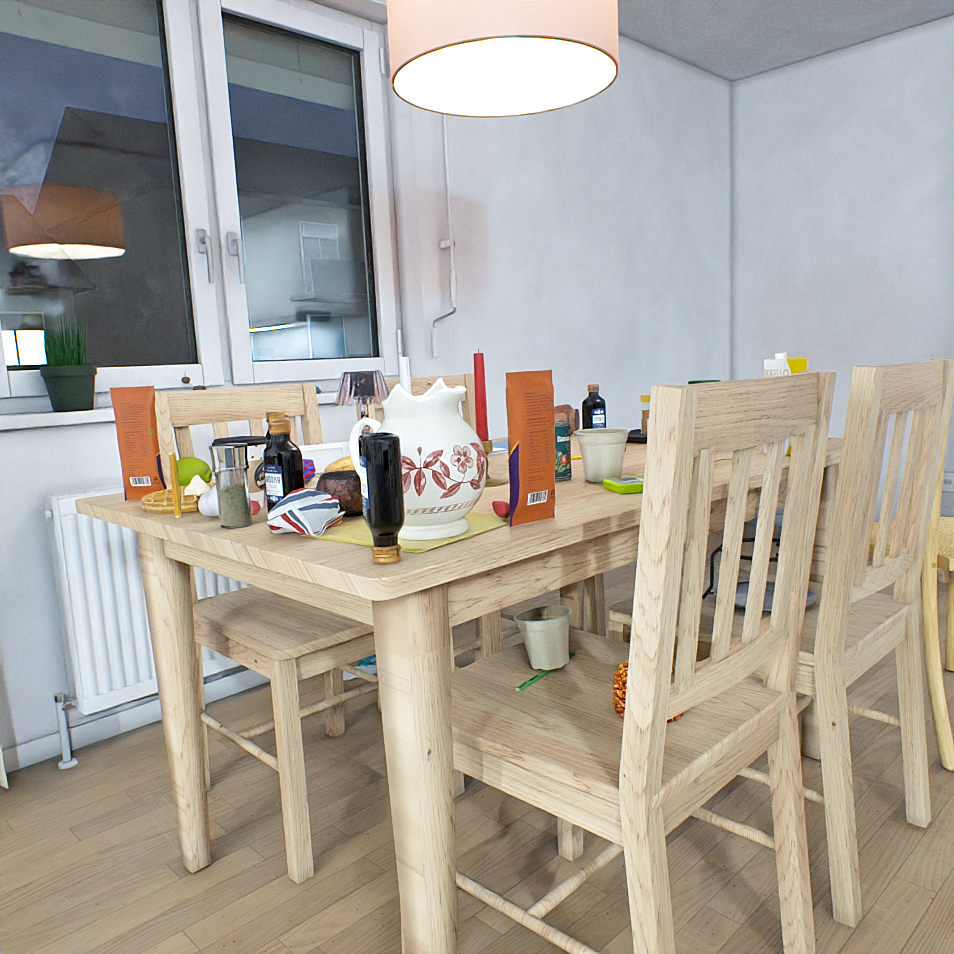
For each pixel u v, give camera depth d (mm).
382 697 960
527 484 1000
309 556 904
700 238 4024
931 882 1399
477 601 999
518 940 1305
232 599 1750
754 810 1642
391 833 1621
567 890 1118
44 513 1901
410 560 864
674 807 952
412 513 928
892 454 1289
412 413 923
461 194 2867
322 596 1063
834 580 1241
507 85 1681
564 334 3328
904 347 3717
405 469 906
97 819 1723
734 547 936
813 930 1202
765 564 1013
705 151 3998
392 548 850
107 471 2070
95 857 1586
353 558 885
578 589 2295
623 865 1485
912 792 1563
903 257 3668
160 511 1235
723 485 1267
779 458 981
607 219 3477
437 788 960
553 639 1247
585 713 1110
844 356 3915
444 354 2865
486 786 1783
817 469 1080
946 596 2957
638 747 879
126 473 1353
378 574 812
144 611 2038
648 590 841
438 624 937
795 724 1170
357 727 2105
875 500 1260
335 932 1344
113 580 1977
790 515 1048
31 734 1987
